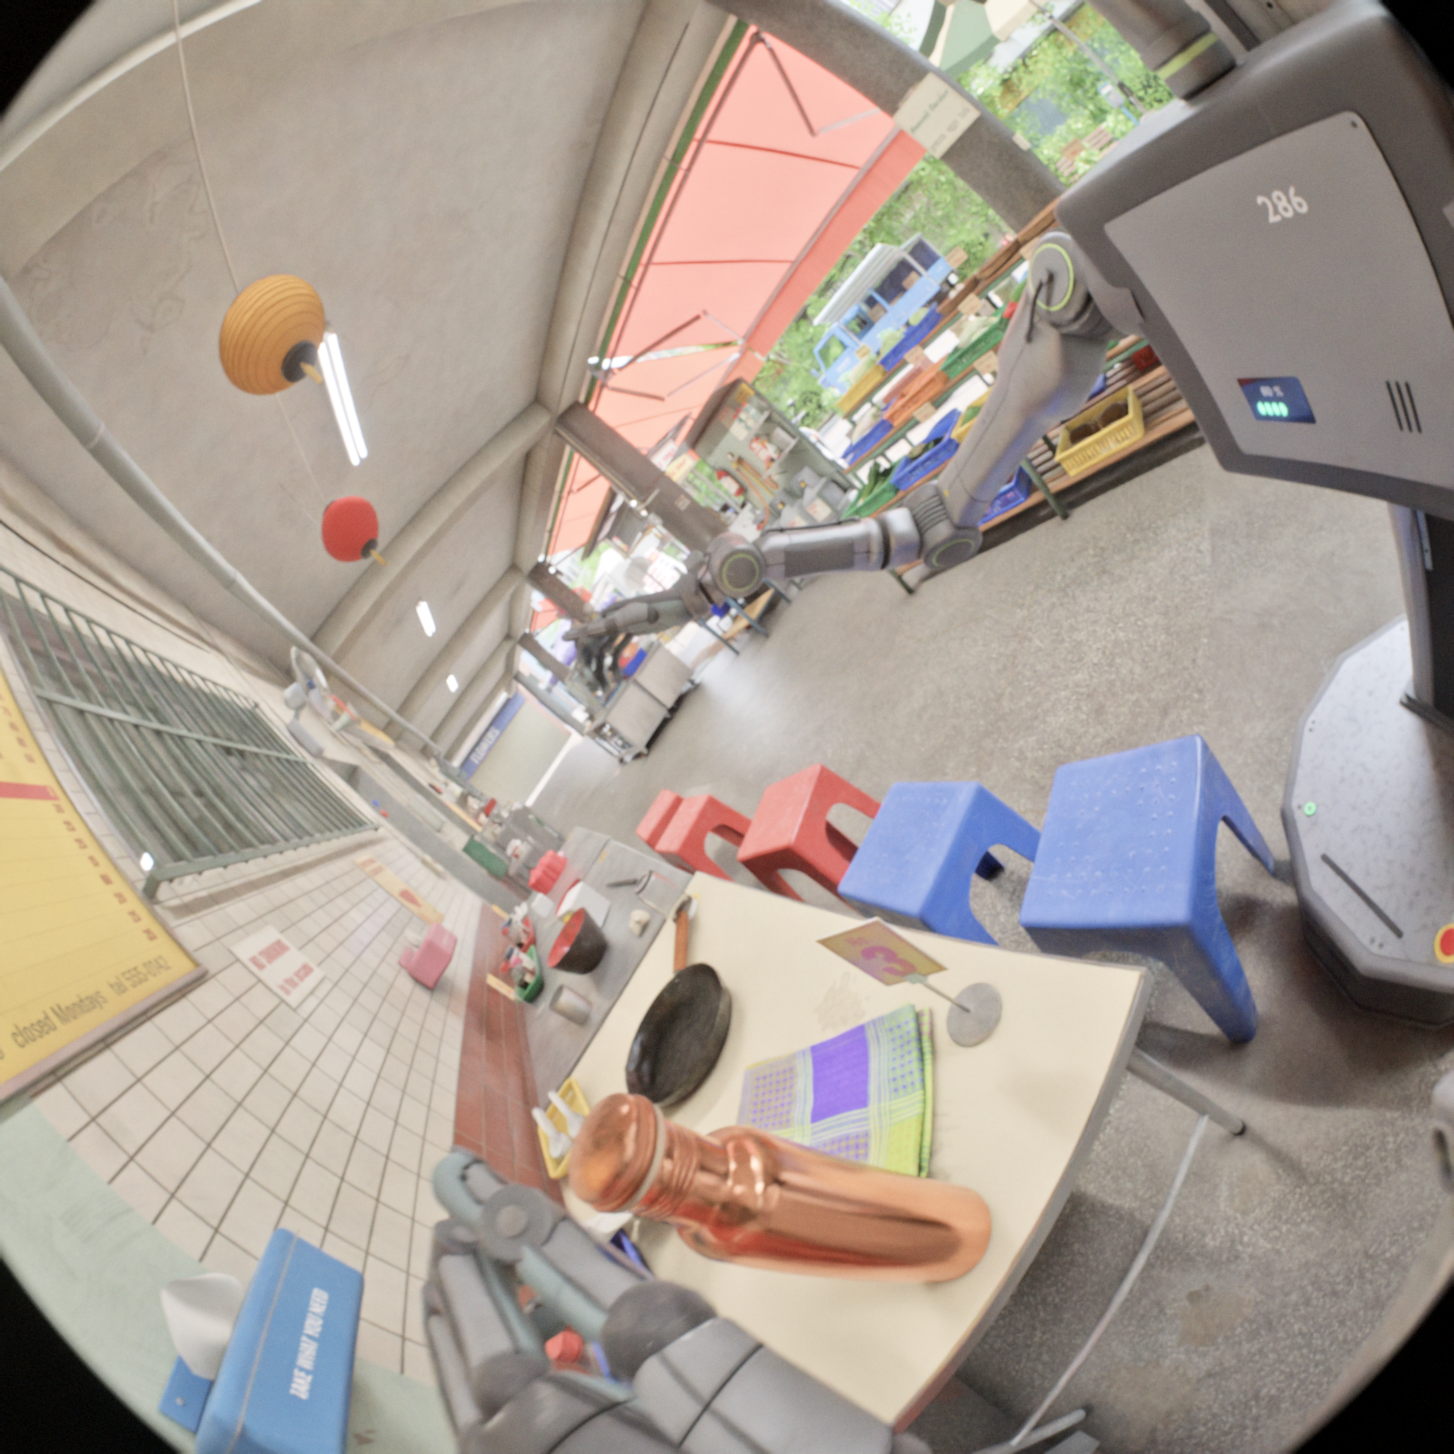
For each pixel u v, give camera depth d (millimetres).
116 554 1321
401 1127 559
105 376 828
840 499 4341
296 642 3002
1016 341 483
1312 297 145
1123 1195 515
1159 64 125
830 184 3505
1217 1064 542
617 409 5928
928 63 1445
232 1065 381
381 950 1110
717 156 2847
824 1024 521
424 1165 514
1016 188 1702
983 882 1345
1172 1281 326
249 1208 225
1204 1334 209
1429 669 306
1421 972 214
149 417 1164
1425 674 317
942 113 1569
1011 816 974
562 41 1459
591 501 8122
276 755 1585
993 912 1247
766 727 3645
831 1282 276
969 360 2059
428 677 8184
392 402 2931
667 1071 665
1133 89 4806
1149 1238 315
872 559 778
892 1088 384
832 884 1449
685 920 911
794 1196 188
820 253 4306
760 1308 289
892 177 3340
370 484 3366
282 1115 386
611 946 1192
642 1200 168
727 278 4402
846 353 12272
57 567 699
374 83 977
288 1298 130
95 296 590
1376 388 138
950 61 2181
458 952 1575
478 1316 60
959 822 935
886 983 381
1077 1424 214
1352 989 345
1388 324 101
